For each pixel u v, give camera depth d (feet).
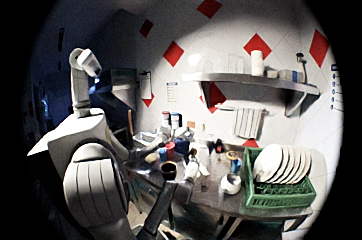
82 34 4.861
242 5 1.927
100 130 0.675
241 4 1.928
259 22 1.870
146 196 2.820
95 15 3.716
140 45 3.993
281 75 1.615
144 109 4.641
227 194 1.684
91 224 0.257
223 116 3.100
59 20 2.054
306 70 1.361
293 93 1.650
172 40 3.292
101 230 0.282
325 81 0.699
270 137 2.472
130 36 4.172
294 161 1.252
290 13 1.171
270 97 2.286
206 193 1.787
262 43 2.032
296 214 0.674
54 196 0.365
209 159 2.803
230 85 2.800
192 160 1.983
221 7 2.250
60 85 10.184
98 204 0.298
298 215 0.634
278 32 1.656
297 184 1.177
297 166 1.084
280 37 1.672
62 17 2.055
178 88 3.615
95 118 0.757
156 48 3.659
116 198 0.365
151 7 3.295
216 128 3.289
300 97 1.346
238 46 2.406
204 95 2.698
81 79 0.730
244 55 2.395
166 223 2.862
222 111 3.083
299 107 1.809
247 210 1.252
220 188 1.853
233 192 1.585
